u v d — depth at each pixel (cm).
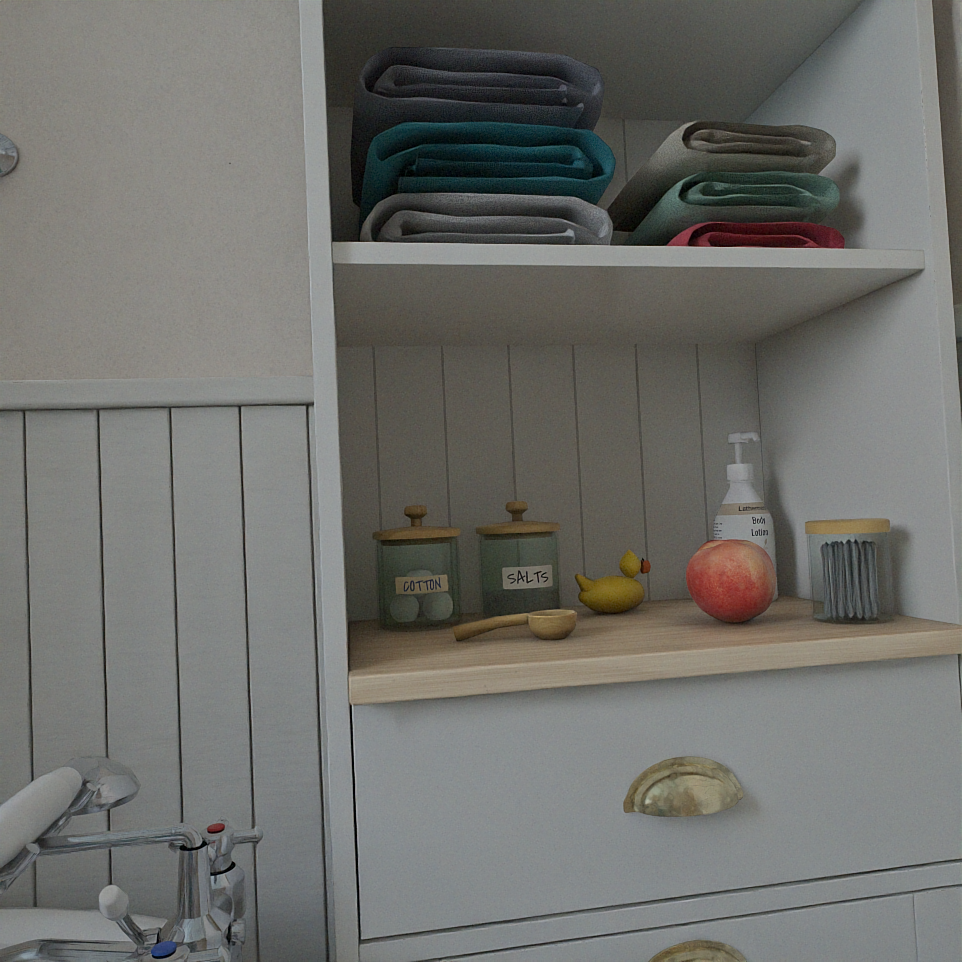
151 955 44.3
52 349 92.0
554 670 61.3
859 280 75.1
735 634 69.7
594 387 98.4
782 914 65.9
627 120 100.8
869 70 78.7
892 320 76.8
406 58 70.5
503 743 62.6
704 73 90.9
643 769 64.4
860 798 67.6
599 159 73.6
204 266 95.3
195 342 94.8
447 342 93.6
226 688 92.4
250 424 94.2
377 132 73.1
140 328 93.8
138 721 90.6
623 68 89.1
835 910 66.7
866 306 80.5
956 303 76.8
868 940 67.1
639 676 62.5
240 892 61.6
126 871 89.6
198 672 91.9
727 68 90.1
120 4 95.1
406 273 66.5
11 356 91.2
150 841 52.7
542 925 62.5
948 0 76.3
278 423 94.8
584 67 72.4
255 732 92.7
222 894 60.1
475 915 61.6
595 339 95.6
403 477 93.8
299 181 97.8
